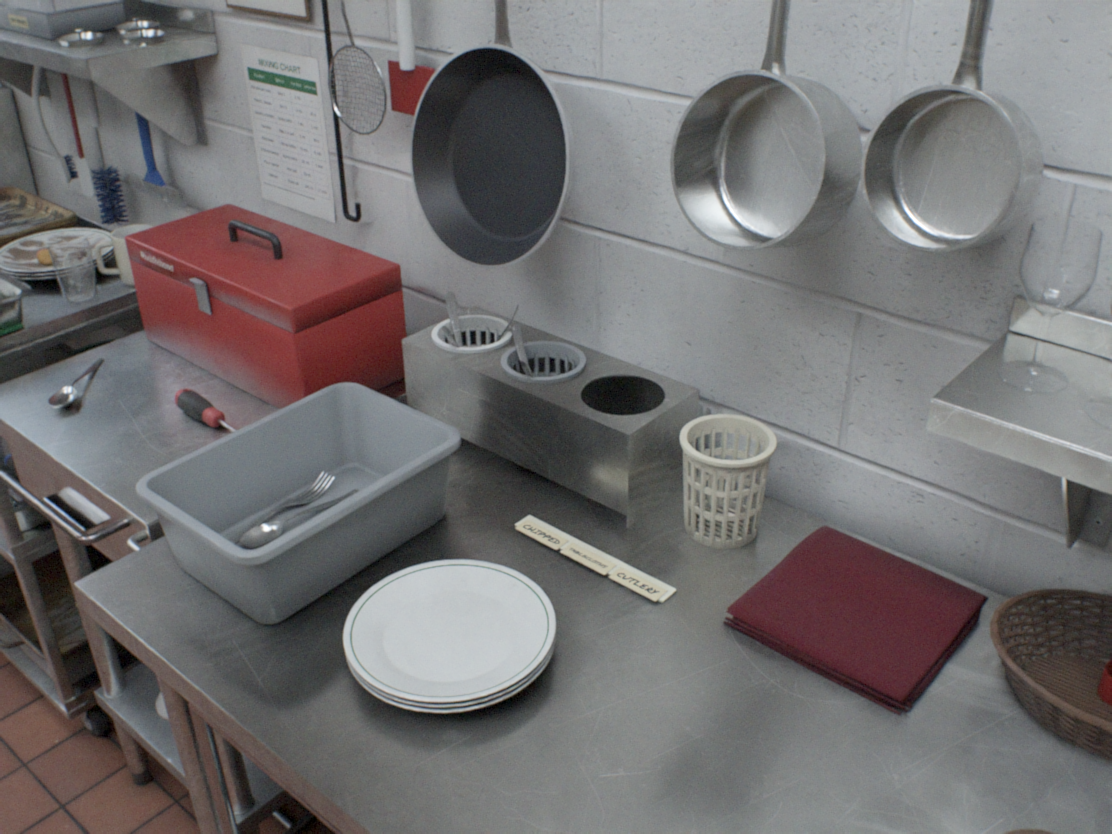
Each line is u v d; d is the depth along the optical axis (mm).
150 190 2187
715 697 1122
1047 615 1156
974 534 1273
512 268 1627
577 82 1404
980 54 945
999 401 1005
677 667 1161
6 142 2578
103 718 2235
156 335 1846
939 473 1273
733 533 1328
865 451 1331
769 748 1061
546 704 1118
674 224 1390
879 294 1233
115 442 1582
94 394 1710
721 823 985
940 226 1052
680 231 1388
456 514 1413
